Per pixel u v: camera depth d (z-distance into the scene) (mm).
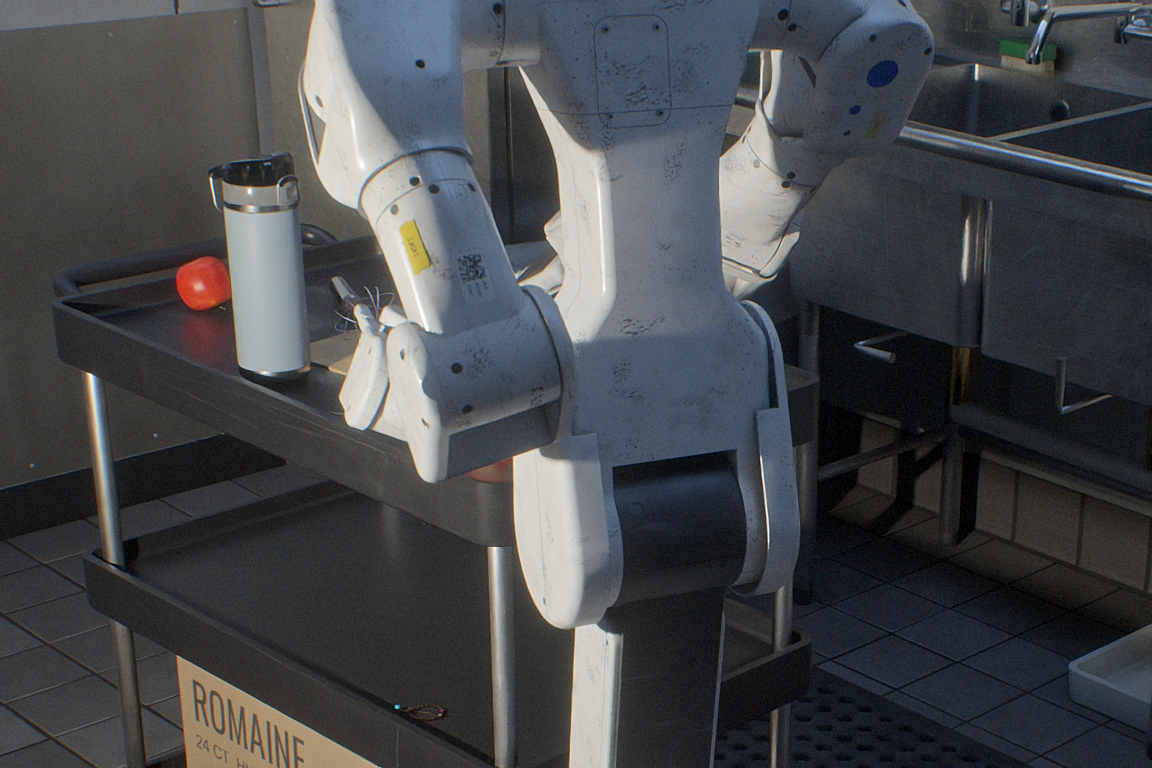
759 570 1950
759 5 1815
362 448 2304
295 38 4145
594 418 1840
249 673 2597
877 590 4074
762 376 1901
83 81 4024
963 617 3973
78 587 3994
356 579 2825
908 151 3429
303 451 2383
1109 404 4043
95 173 4091
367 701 2453
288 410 2380
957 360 3824
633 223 1811
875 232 3575
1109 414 4050
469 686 2555
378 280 2909
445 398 1615
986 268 3428
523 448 1731
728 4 1801
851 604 4013
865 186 3562
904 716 3581
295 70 4175
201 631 2646
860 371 4485
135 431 4305
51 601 3938
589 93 1767
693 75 1802
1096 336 3307
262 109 4299
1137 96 3712
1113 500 4095
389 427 1902
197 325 2706
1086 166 3187
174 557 2874
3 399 4093
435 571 2855
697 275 1849
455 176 1631
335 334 2692
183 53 4146
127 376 2594
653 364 1852
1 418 4101
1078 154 3531
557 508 1847
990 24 3981
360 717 2456
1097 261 3266
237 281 2461
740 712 2563
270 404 2401
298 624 2697
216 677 2785
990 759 3454
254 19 4232
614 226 1805
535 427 1733
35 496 4195
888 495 4505
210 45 4180
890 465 4484
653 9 1773
